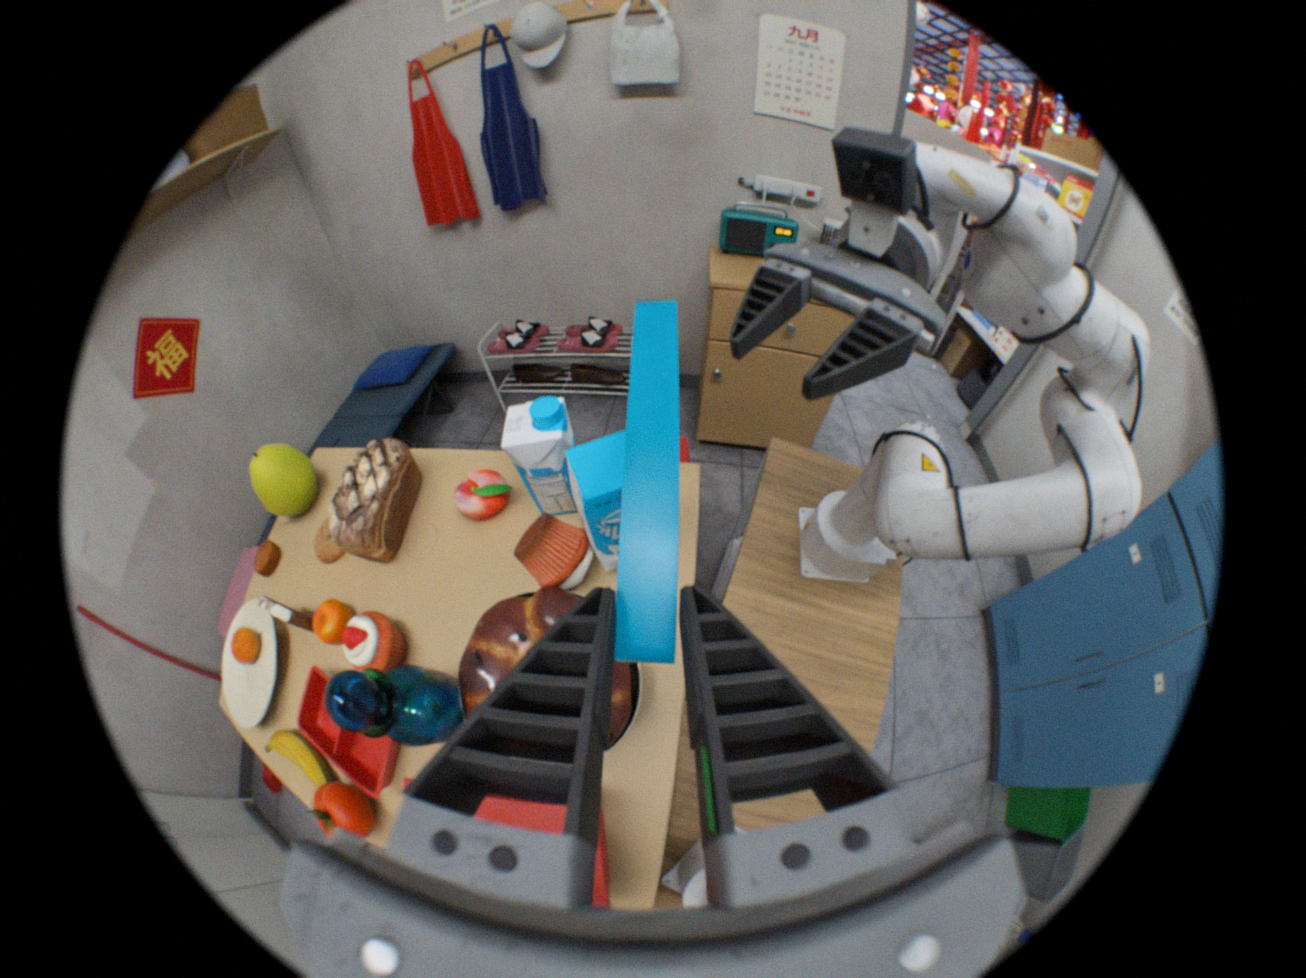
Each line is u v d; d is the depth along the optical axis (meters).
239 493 0.761
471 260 1.086
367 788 0.195
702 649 0.070
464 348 1.520
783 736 0.055
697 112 0.556
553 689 0.062
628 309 1.269
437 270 1.115
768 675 0.062
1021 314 0.115
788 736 0.055
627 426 0.115
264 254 0.559
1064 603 0.480
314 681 0.257
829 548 0.437
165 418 0.345
